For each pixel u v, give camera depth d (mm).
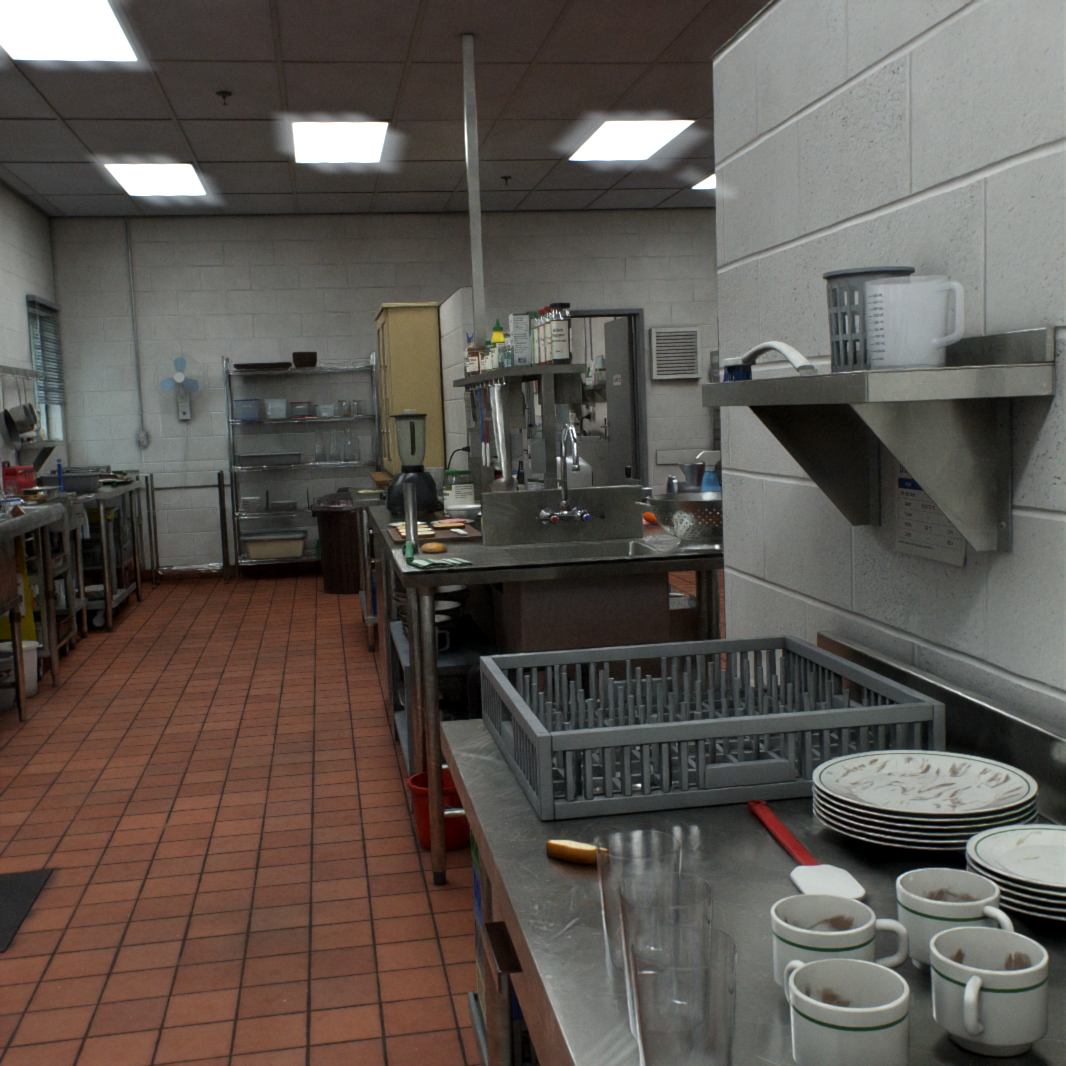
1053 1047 940
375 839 4051
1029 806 1320
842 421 1891
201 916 3489
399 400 8297
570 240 11114
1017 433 1507
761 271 2327
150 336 10638
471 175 5842
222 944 3299
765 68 2256
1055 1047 939
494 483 4395
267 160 8472
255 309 10750
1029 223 1460
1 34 5559
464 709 4965
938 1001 945
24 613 6617
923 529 1751
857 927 1044
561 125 7748
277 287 10763
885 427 1522
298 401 10872
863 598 1961
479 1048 2430
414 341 8278
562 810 1481
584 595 3669
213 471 10793
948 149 1634
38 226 10013
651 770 1617
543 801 1477
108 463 10675
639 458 11515
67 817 4418
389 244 10876
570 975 1081
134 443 10694
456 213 10941
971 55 1568
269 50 5937
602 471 12747
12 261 9073
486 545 4075
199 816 4362
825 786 1389
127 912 3542
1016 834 1257
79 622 8733
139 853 4018
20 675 5849
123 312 10588
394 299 10923
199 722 5711
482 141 8121
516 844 1406
